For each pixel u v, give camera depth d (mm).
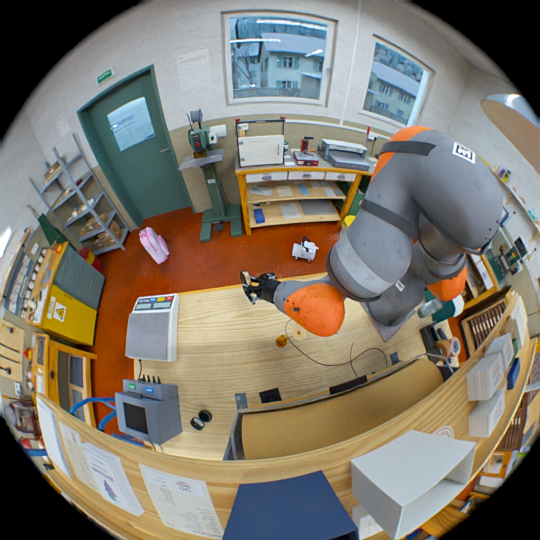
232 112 1223
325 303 369
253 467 116
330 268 323
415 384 326
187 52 473
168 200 2167
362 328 690
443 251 220
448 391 141
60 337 910
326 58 723
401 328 683
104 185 1361
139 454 98
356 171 1438
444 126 1096
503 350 108
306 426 302
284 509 55
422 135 124
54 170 569
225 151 1623
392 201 207
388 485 51
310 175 1475
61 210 1032
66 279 972
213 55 591
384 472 71
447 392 141
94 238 1797
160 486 75
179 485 85
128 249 2000
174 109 1000
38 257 679
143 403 357
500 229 898
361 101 1167
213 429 476
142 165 1539
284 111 1295
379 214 220
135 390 409
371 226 233
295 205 2178
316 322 377
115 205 1698
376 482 62
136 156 1393
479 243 117
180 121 1146
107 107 630
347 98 1124
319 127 1491
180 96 896
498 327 177
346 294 316
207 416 484
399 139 162
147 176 1707
